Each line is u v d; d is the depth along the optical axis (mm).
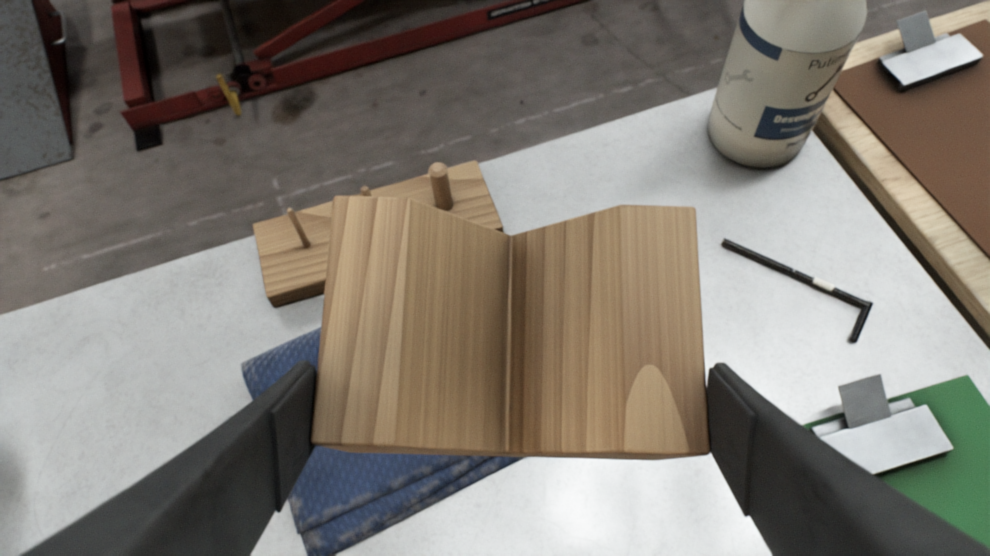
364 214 175
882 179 578
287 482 146
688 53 1856
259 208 1670
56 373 527
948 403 479
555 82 1828
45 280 1597
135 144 1774
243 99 1831
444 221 184
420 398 168
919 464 460
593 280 178
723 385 153
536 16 1956
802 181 581
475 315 186
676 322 169
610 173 595
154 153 1772
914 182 575
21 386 523
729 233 559
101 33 2006
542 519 457
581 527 453
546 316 186
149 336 538
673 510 456
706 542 445
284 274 539
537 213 578
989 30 651
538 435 179
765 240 554
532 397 183
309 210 568
